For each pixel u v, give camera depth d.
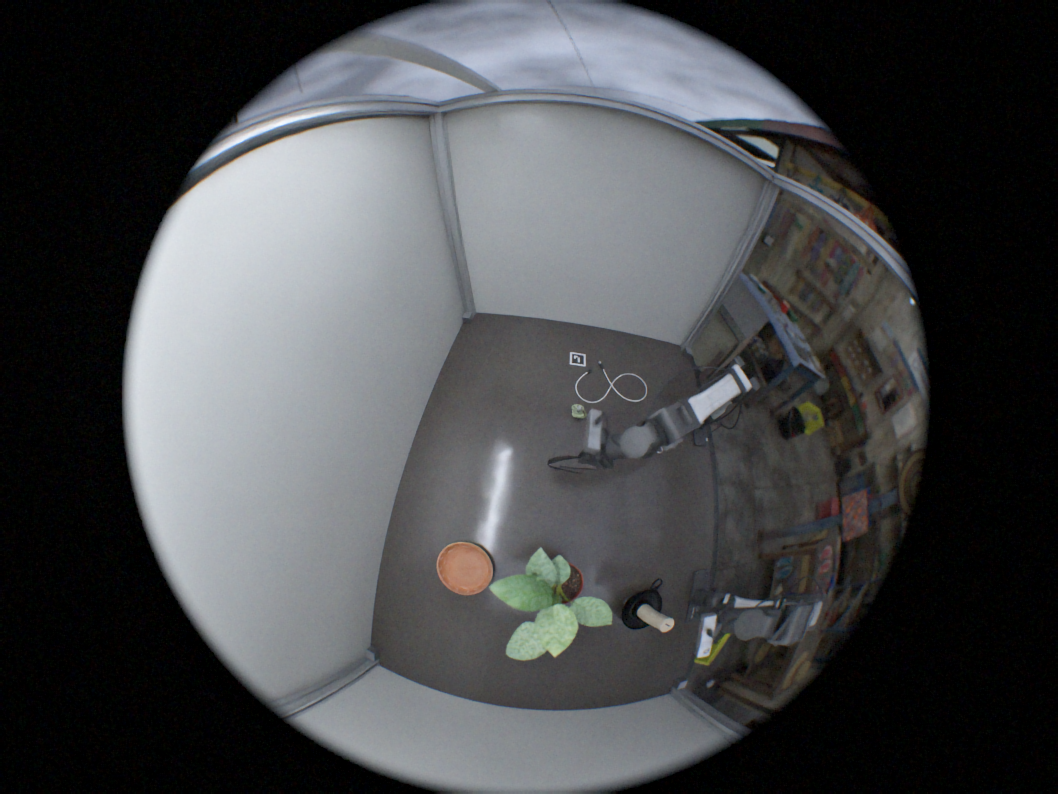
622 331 0.969
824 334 1.322
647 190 0.439
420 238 0.521
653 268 0.670
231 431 0.130
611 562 0.520
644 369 0.864
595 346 0.920
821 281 0.863
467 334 0.953
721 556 0.953
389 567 0.492
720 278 0.594
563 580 0.399
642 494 0.620
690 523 0.555
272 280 0.166
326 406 0.340
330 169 0.160
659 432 0.373
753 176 0.221
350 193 0.236
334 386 0.357
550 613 0.310
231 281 0.094
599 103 0.222
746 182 0.255
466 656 0.357
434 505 0.607
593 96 0.206
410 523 0.573
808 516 0.870
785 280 1.260
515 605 0.295
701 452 0.678
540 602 0.313
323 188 0.173
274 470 0.210
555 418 0.756
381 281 0.430
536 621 0.300
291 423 0.254
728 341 1.132
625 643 0.368
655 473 0.652
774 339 1.790
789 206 0.527
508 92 0.221
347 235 0.283
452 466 0.671
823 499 0.885
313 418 0.307
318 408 0.319
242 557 0.093
